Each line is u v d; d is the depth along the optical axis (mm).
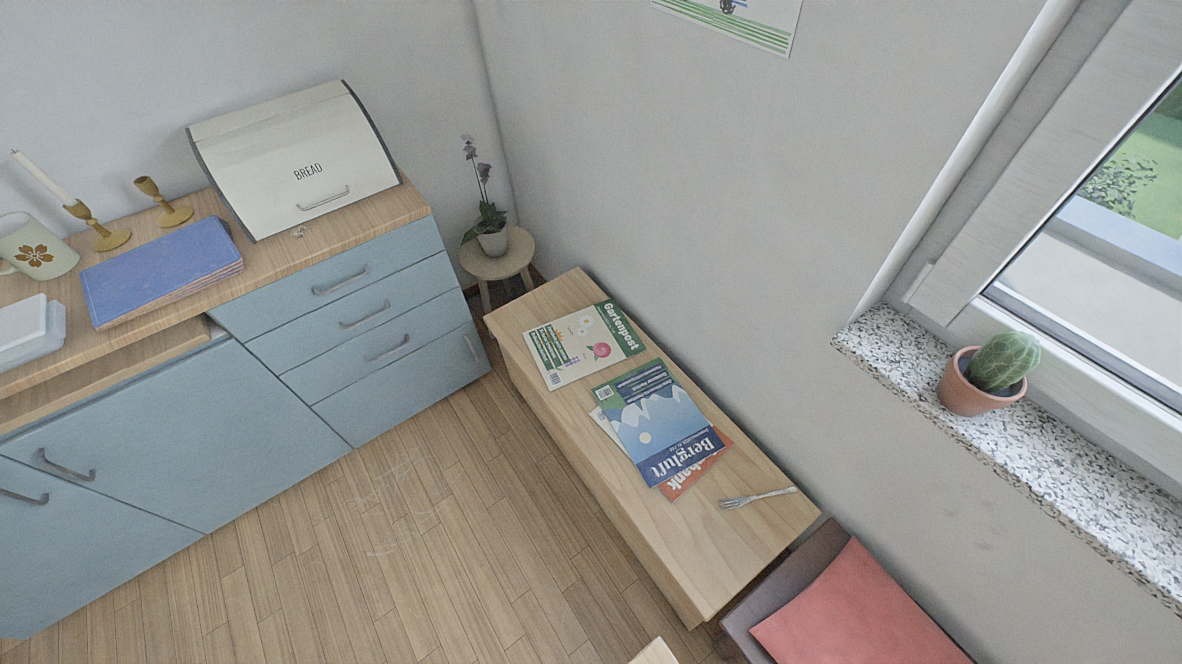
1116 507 623
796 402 1040
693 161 938
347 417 1524
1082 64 507
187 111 1179
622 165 1156
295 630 1386
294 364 1276
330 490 1636
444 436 1744
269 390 1282
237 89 1209
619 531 1457
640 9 858
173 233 1137
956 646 918
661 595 1408
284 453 1462
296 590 1450
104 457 1126
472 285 2121
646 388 1311
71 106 1057
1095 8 481
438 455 1700
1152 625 633
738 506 1121
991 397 643
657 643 720
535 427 1753
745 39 710
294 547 1526
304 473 1573
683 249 1114
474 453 1700
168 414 1153
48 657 1367
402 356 1496
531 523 1546
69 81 1032
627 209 1237
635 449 1205
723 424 1251
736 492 1142
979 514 779
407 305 1376
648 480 1155
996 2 464
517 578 1449
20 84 994
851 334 806
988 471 726
